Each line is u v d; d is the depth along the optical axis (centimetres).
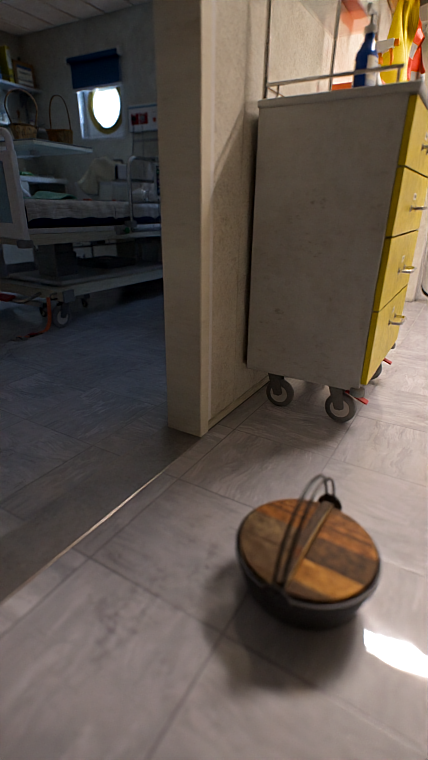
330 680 61.9
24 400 147.6
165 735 55.3
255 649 65.9
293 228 117.0
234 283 125.2
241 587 76.4
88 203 220.7
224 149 105.5
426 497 100.9
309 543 71.0
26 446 119.7
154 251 332.2
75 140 419.5
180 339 116.6
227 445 121.4
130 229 246.4
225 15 94.7
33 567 79.6
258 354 136.3
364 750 54.2
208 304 112.5
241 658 64.6
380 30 194.6
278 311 127.6
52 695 59.6
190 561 81.8
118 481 104.4
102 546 85.1
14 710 57.9
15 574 78.1
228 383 136.3
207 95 93.2
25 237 190.2
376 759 53.4
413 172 111.5
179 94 93.7
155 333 226.7
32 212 193.6
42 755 53.3
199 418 122.8
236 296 128.1
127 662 63.8
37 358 187.6
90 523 90.6
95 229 228.8
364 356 119.4
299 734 55.6
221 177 107.0
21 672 62.4
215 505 97.1
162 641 66.9
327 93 101.7
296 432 129.0
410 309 287.5
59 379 165.6
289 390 140.8
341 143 104.2
